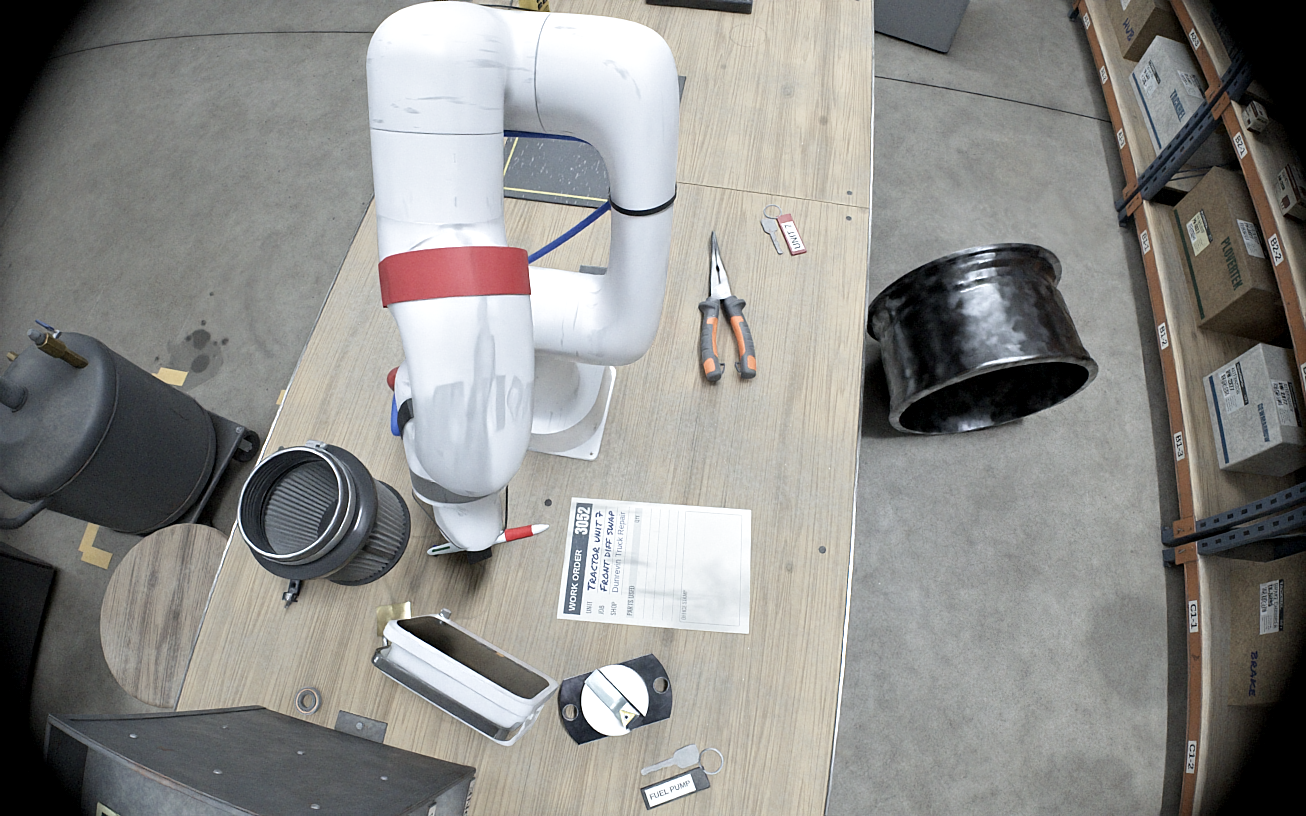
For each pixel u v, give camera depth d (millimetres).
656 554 701
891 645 1533
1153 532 1611
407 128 321
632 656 663
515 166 922
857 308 818
